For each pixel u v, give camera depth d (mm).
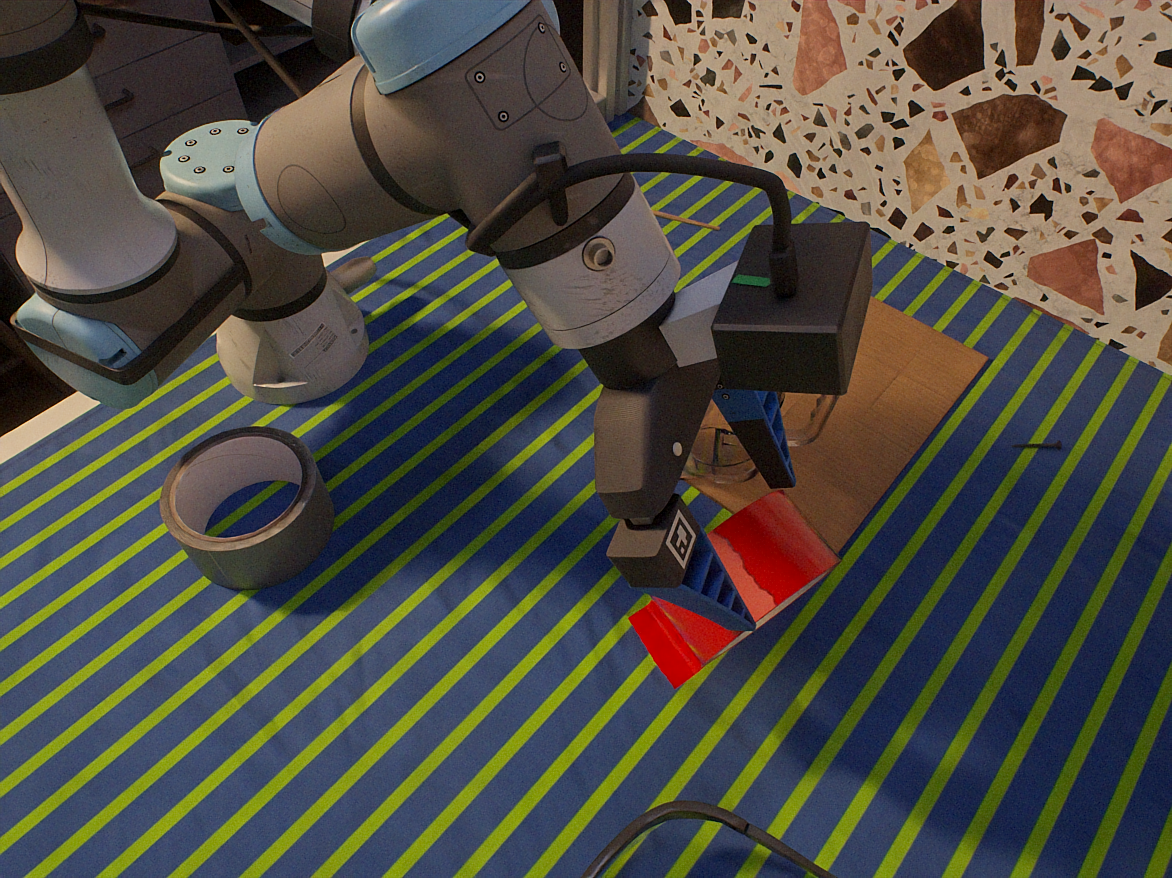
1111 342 761
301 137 313
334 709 537
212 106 1705
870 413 701
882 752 527
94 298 478
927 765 523
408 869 480
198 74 1646
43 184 426
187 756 516
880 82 761
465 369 728
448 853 485
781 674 559
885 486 653
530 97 266
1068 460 679
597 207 291
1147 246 689
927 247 832
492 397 708
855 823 500
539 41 265
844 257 296
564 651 566
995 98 700
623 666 560
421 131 276
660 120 969
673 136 966
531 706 542
